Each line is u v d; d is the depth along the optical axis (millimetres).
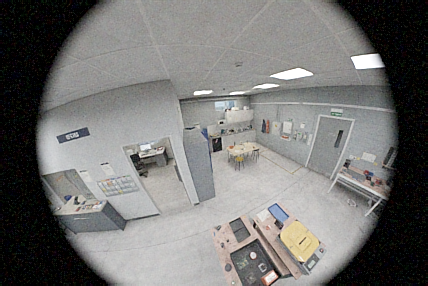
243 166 3662
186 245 1437
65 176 1370
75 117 910
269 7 295
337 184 2053
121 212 1648
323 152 2488
